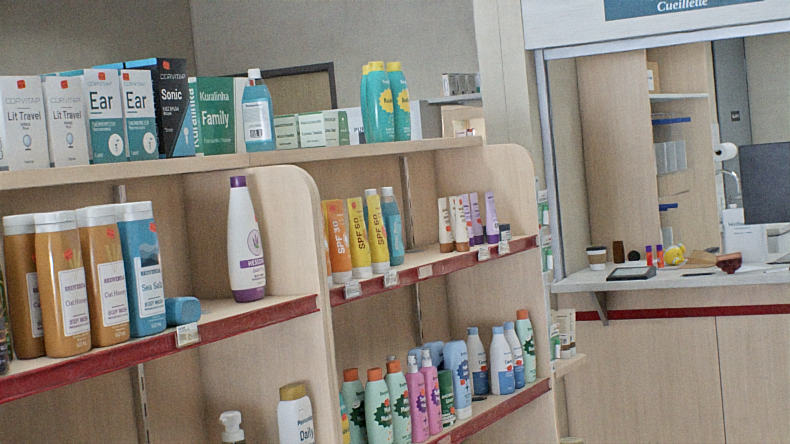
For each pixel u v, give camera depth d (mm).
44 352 2125
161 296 2299
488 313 3926
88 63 8789
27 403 2387
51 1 8506
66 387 2480
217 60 9784
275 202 2750
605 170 6582
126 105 2527
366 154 3249
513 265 3882
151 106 2596
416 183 3841
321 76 9521
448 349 3372
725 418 5607
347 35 9335
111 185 2631
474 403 3579
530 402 3894
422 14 9090
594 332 5812
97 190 2593
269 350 2785
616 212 6577
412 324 3763
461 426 3303
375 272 3050
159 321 2290
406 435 3088
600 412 5830
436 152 3953
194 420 2826
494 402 3567
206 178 2814
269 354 2785
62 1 8599
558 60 6383
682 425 5685
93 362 2110
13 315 2110
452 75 6282
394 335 3661
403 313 3717
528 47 5710
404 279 3089
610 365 5794
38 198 2445
